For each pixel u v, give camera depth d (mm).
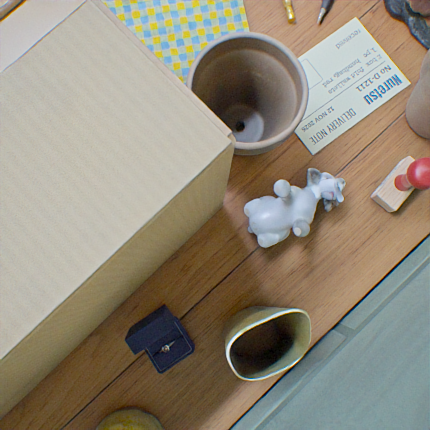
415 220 428
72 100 204
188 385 402
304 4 462
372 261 421
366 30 457
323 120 441
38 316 189
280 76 373
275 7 462
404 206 430
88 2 212
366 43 455
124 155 200
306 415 312
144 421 375
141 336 351
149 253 284
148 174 199
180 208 237
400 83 448
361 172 435
